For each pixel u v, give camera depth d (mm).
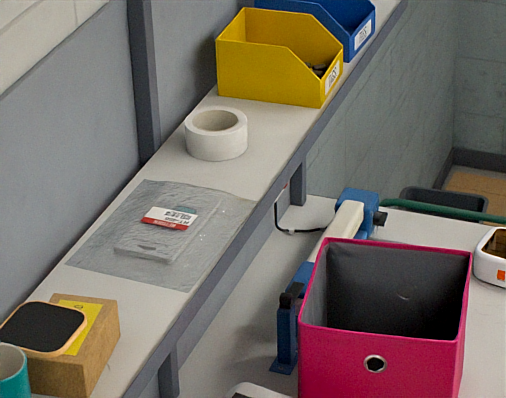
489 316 2617
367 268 2403
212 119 2190
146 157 2187
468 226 2900
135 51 2084
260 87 2286
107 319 1691
